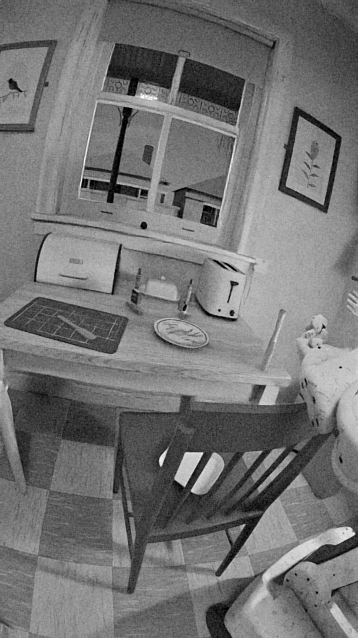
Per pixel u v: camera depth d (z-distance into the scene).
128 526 0.728
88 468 1.105
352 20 0.766
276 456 1.445
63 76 0.846
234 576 0.767
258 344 0.951
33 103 0.867
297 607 0.405
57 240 1.007
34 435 1.159
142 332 0.810
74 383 1.468
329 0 0.707
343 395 0.212
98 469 1.118
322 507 1.109
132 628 0.527
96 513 0.913
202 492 0.657
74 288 1.002
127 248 1.225
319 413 0.241
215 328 0.988
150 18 0.825
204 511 0.607
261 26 0.845
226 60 0.971
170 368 0.681
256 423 0.357
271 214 1.279
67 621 0.483
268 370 0.784
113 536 0.843
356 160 1.208
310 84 1.010
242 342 0.931
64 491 0.954
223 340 0.907
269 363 0.830
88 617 0.522
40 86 0.835
